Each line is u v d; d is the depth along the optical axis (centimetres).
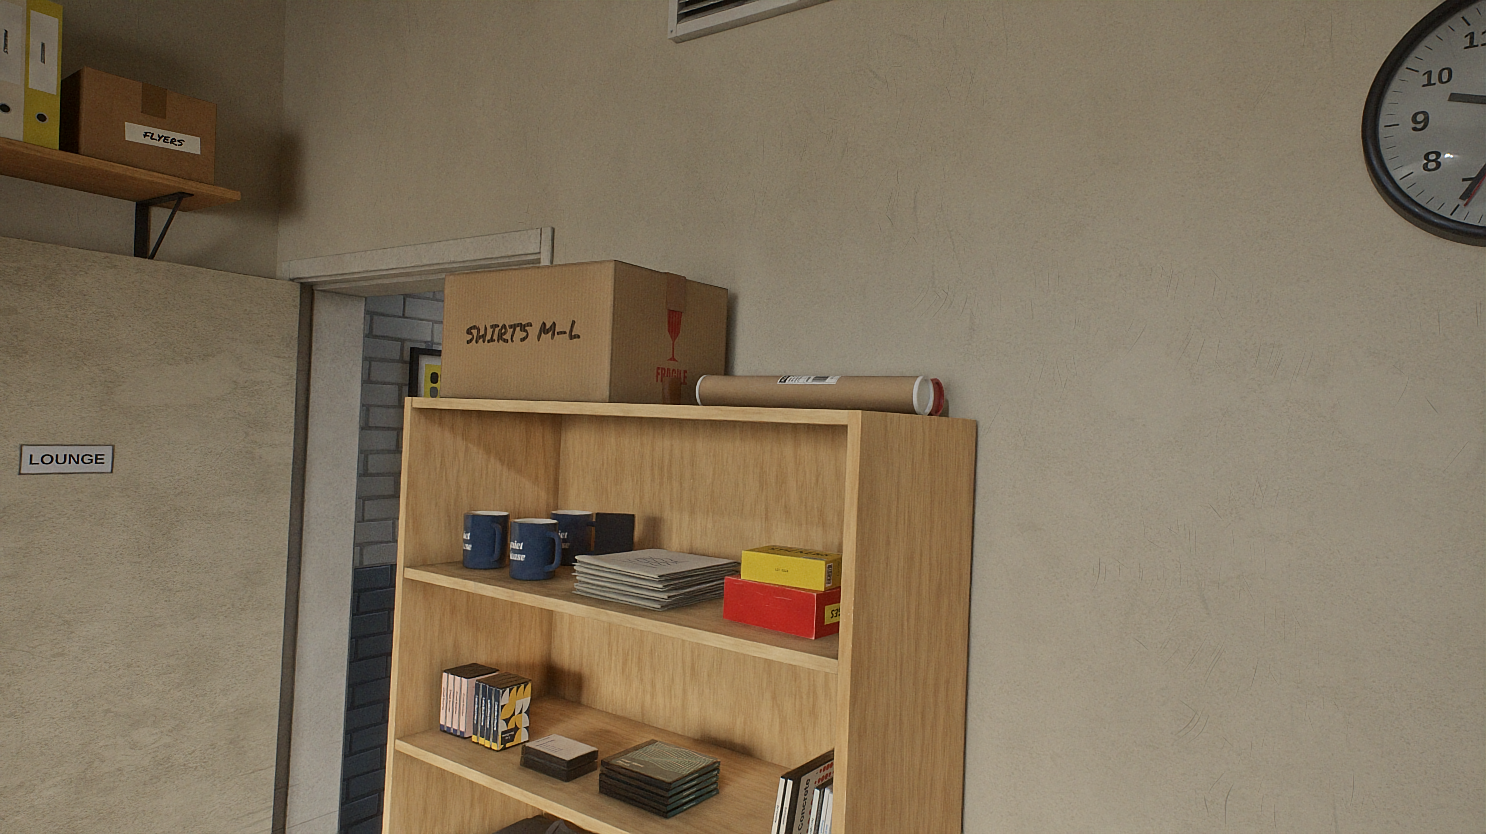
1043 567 131.6
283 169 262.2
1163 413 122.8
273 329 247.1
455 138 215.9
